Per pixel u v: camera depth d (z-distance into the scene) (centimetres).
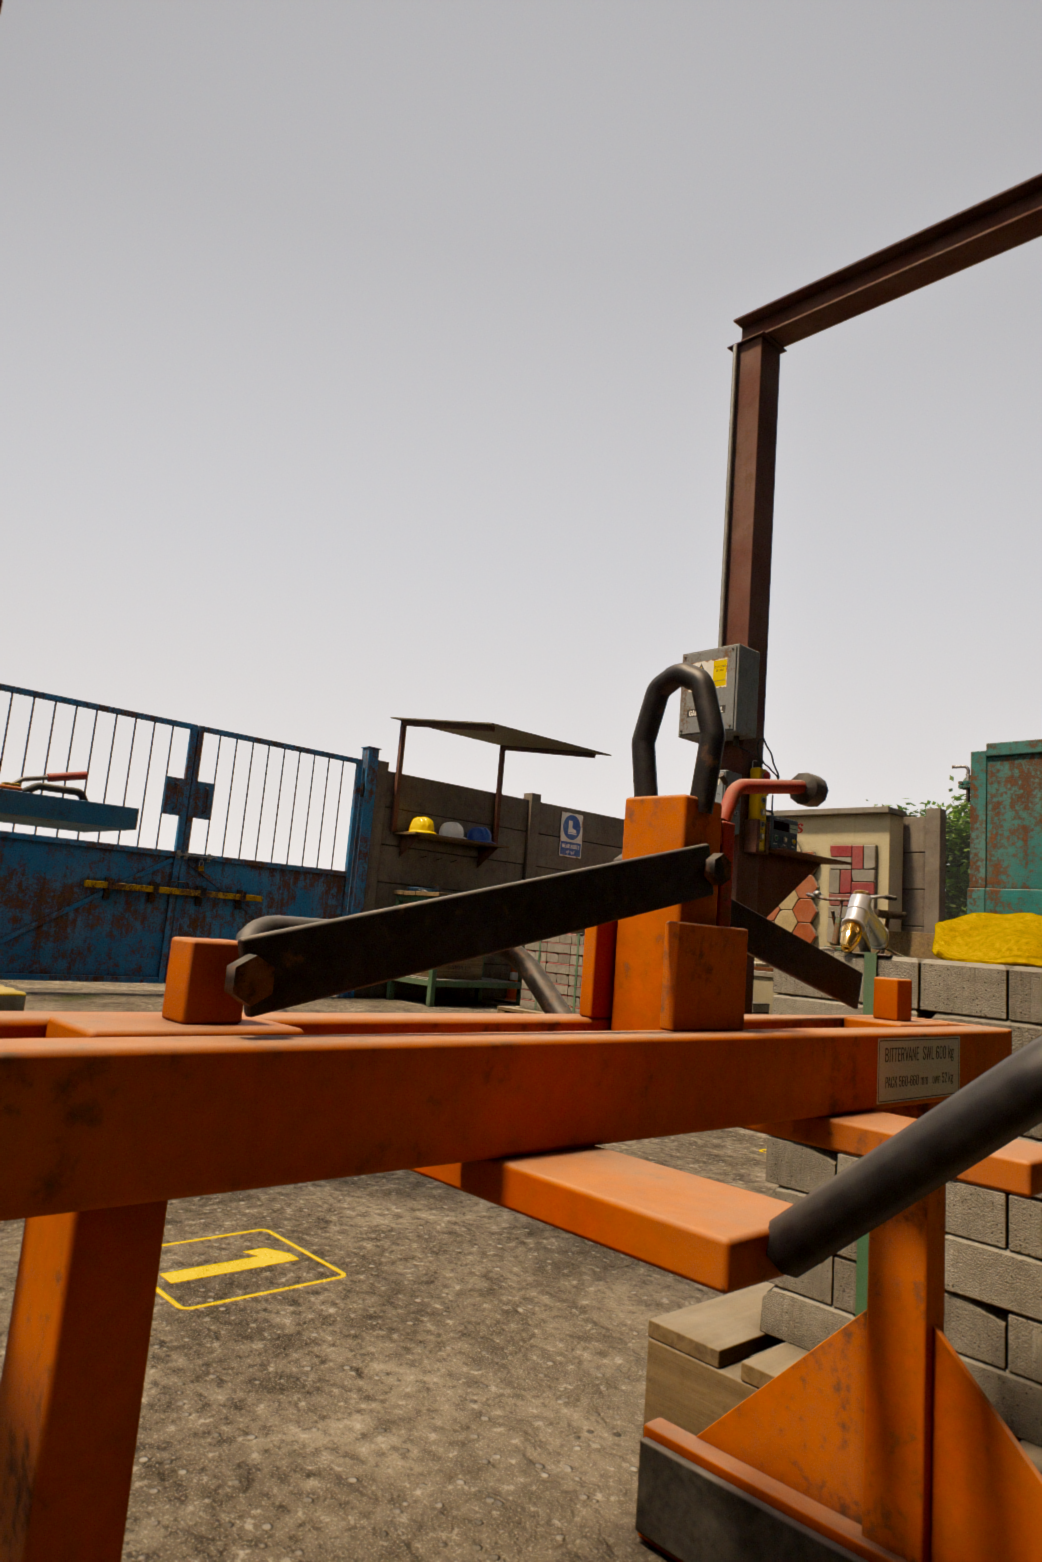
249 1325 146.5
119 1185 37.0
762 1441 96.6
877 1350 88.6
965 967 113.1
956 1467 83.6
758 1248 40.8
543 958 602.2
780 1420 95.6
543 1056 52.3
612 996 69.5
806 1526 89.5
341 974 46.7
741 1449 98.1
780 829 428.2
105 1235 39.6
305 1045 42.8
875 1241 90.4
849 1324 92.3
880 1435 87.2
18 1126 34.7
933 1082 82.7
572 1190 45.8
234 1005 45.6
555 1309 162.5
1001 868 275.4
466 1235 197.5
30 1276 40.9
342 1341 143.6
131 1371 39.9
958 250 387.8
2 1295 150.0
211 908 684.0
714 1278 39.6
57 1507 37.8
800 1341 120.0
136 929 647.7
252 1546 95.8
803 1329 120.0
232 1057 40.3
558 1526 103.1
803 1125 72.1
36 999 562.0
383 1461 112.8
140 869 651.9
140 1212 40.6
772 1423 96.2
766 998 769.0
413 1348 143.2
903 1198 37.9
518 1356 143.5
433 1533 100.2
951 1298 108.4
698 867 66.1
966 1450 83.3
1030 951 125.5
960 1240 108.6
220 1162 39.7
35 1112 35.1
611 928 69.8
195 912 676.0
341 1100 43.7
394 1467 111.7
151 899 653.9
